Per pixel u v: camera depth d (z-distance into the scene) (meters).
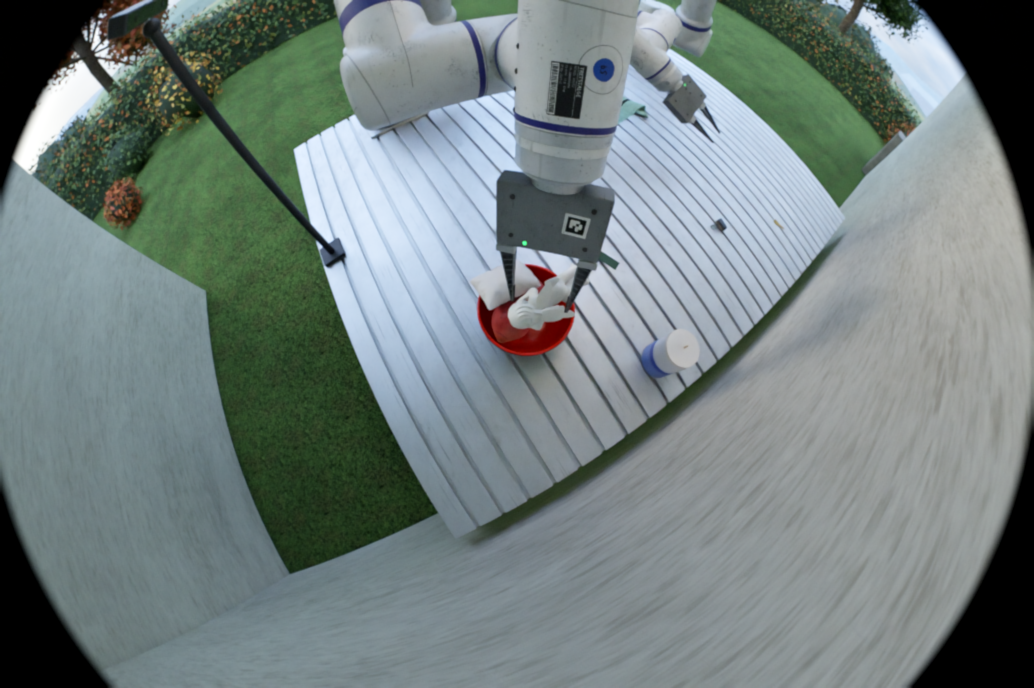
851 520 0.100
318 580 0.753
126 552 0.313
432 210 0.710
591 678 0.127
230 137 0.284
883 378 0.165
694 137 0.817
